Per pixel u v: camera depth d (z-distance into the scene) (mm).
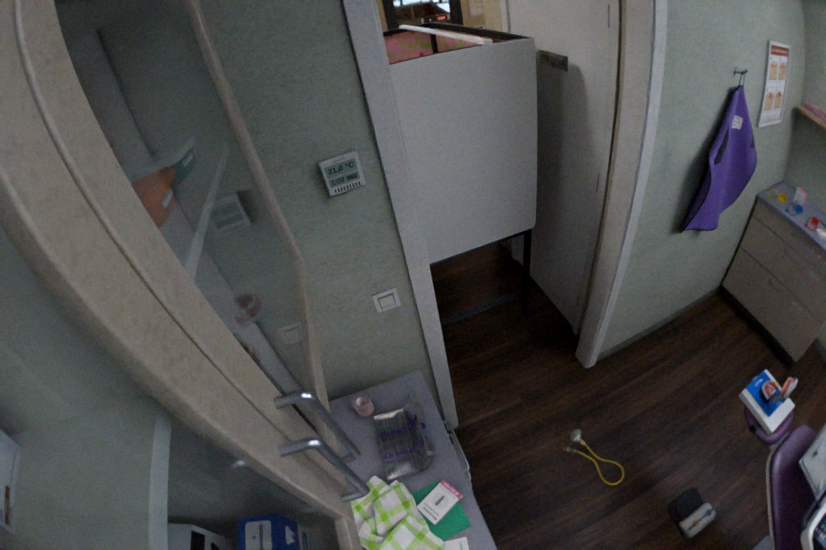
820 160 1260
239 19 595
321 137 808
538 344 2209
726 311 2030
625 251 1419
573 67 1383
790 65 1060
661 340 2021
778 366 1624
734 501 1214
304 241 963
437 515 829
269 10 604
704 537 1155
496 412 1943
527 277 2196
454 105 1385
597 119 1383
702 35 881
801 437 775
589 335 1866
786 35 935
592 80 1309
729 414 1555
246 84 682
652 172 1204
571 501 1505
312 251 990
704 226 1468
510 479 1657
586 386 1934
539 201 2140
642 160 1132
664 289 1794
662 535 1249
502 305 2492
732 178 1363
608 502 1452
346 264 1052
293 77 705
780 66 1038
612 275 1514
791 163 1510
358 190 921
